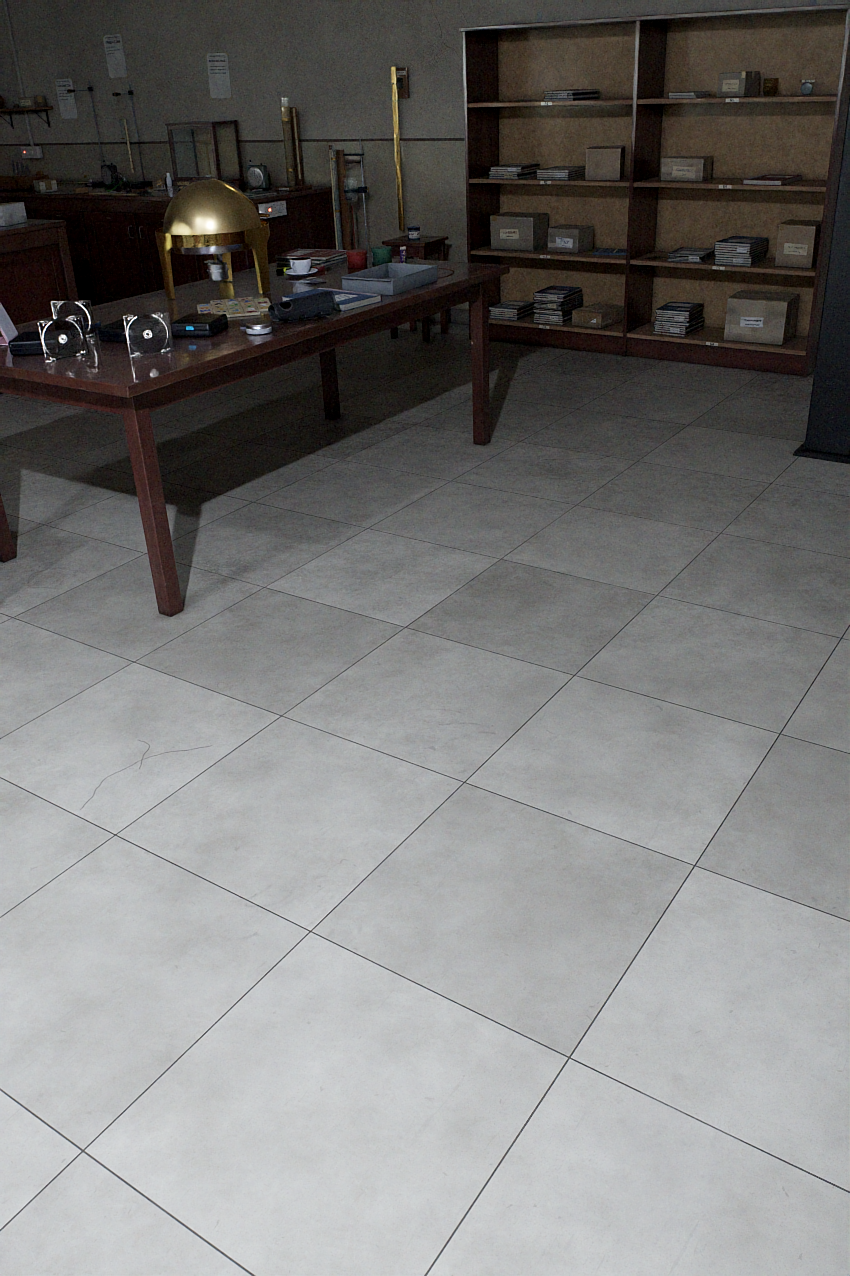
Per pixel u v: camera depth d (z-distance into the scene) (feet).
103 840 8.013
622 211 20.614
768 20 17.766
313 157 24.160
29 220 20.277
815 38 17.489
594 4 19.286
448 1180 5.433
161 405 10.534
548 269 22.023
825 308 14.207
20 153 29.588
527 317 22.000
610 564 12.069
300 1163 5.551
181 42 24.858
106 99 26.935
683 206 19.911
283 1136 5.699
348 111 23.136
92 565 12.628
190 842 7.954
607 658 10.168
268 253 22.989
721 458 15.125
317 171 24.261
